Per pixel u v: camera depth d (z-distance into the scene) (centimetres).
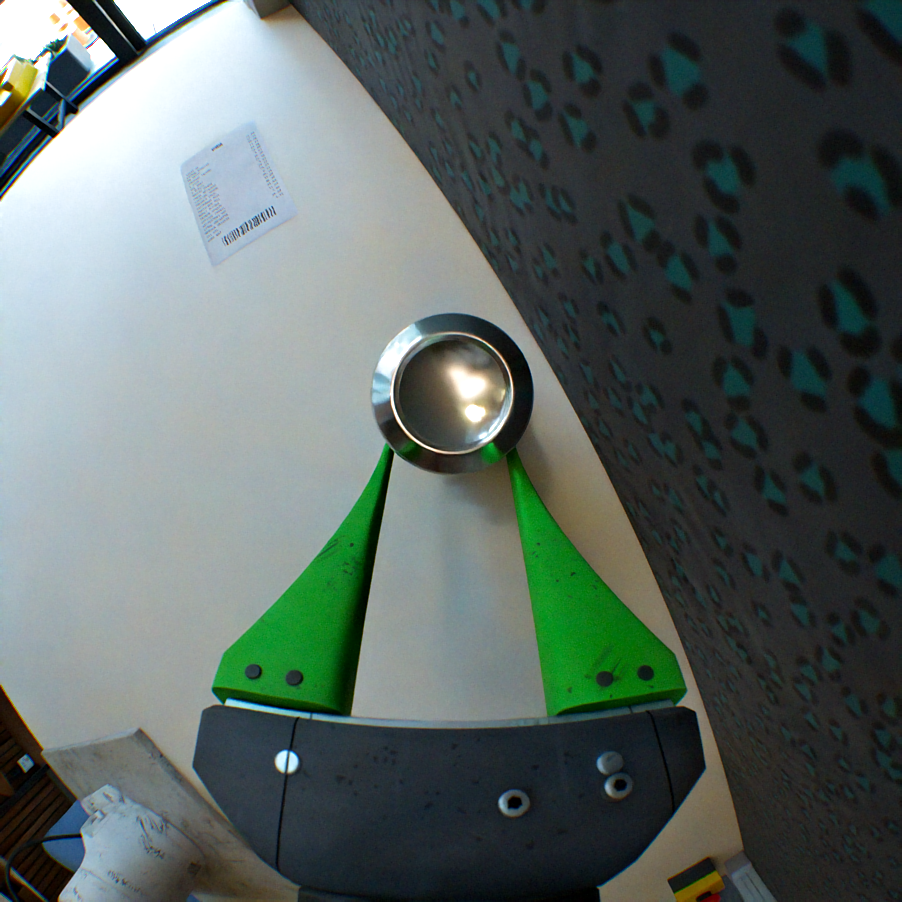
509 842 5.6
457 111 17.0
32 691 28.5
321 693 9.0
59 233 26.4
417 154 27.0
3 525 27.6
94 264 26.9
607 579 29.2
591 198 12.8
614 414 22.2
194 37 25.6
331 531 28.5
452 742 7.6
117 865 17.5
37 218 26.1
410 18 13.3
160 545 28.2
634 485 24.6
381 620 28.9
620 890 31.9
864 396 6.3
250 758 6.8
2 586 27.8
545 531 14.4
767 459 11.1
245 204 27.2
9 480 27.4
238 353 27.8
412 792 6.6
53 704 28.6
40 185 25.8
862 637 8.2
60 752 27.4
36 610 28.1
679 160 8.0
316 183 27.3
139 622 28.5
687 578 22.7
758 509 12.7
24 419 27.2
